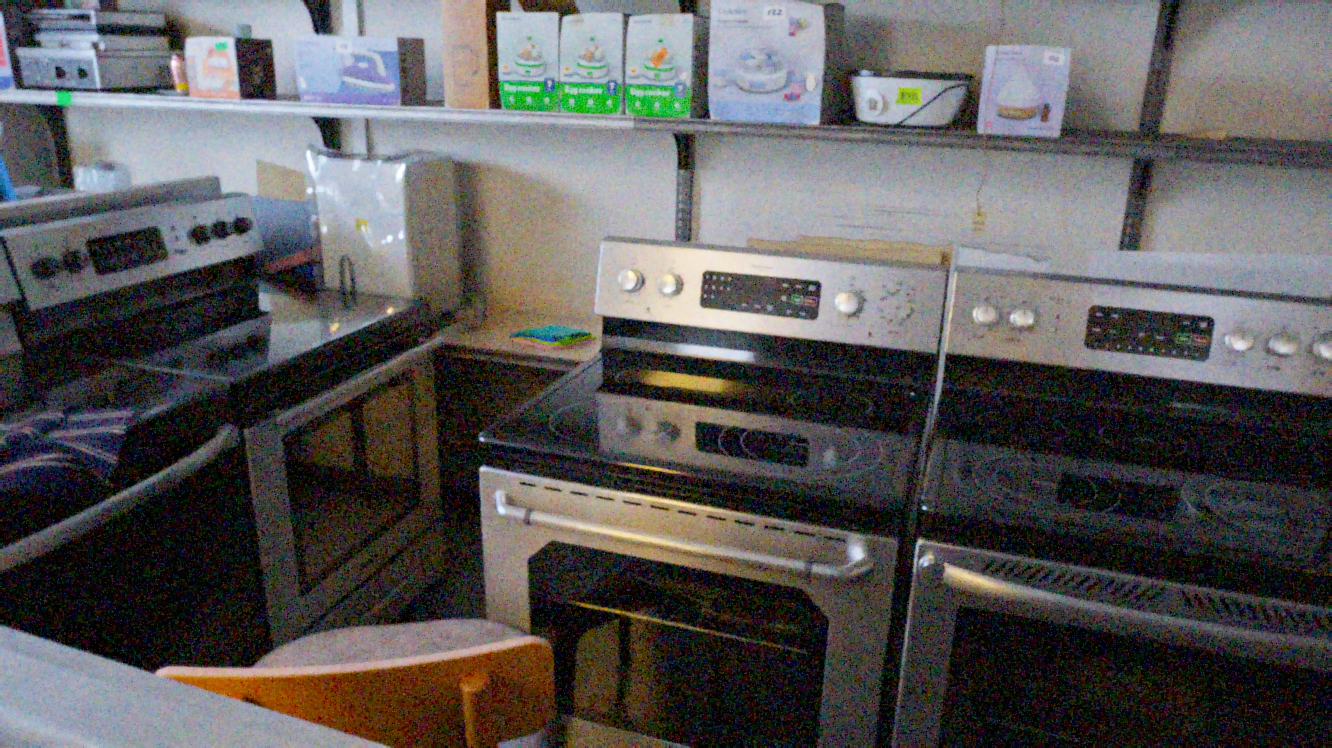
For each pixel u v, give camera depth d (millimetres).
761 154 2680
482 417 3244
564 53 2347
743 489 1532
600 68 2330
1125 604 1406
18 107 3372
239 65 2650
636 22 2270
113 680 557
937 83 2116
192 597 2038
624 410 1825
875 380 2010
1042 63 2017
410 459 2629
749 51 2204
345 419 2728
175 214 2444
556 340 2658
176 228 2442
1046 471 1598
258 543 2056
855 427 1771
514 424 1740
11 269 2018
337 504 2790
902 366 1990
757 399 1905
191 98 2697
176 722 525
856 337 1965
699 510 1579
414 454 2635
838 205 2655
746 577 1588
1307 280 2317
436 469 2759
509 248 3019
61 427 1656
